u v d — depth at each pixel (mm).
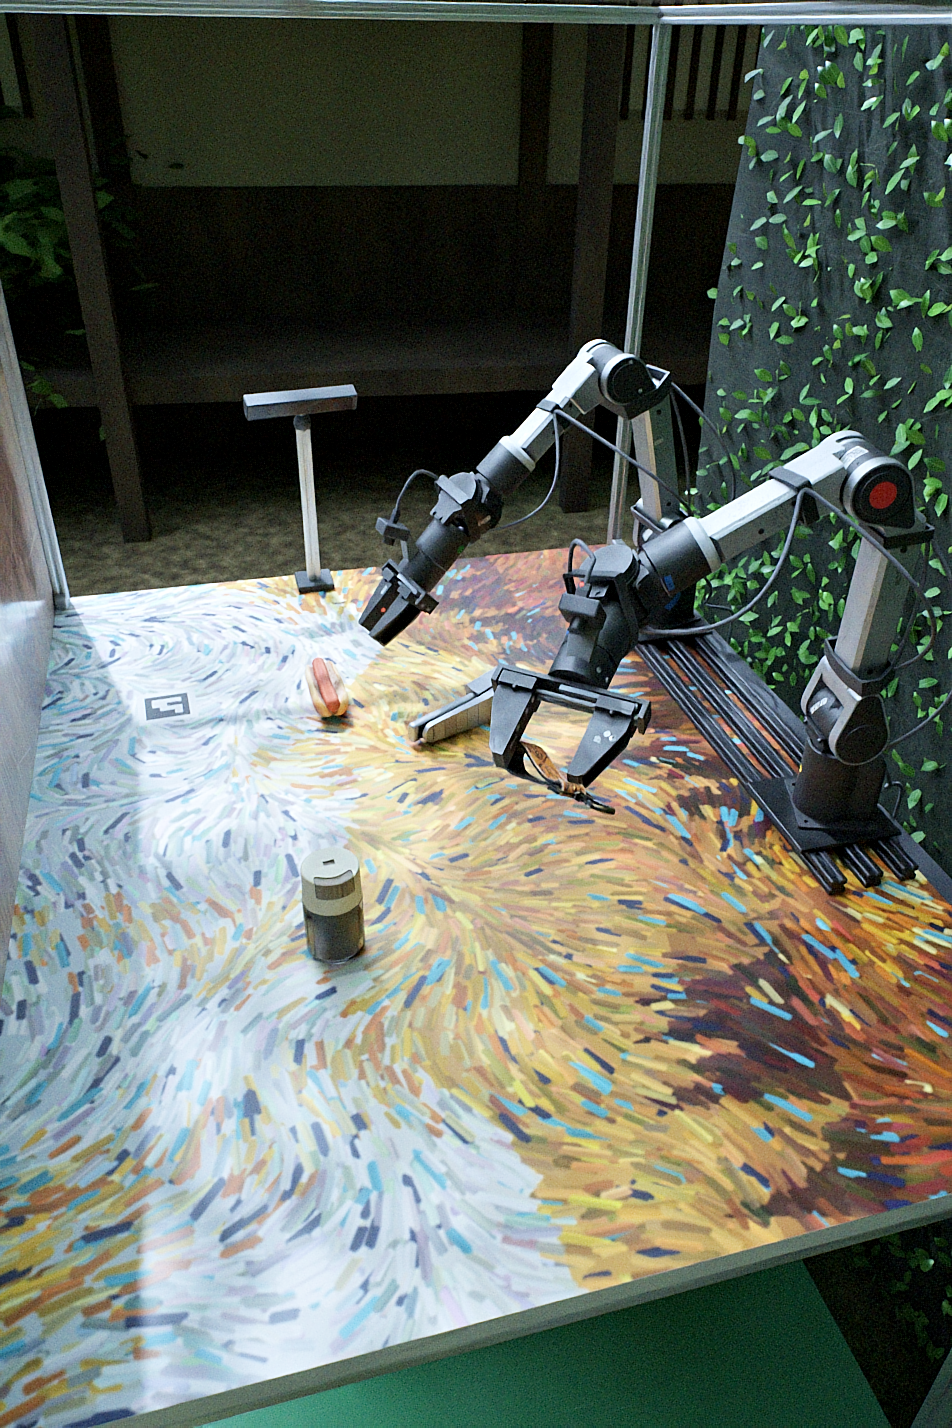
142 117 4334
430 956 1057
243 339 4434
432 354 4274
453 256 4816
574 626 926
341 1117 900
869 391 1323
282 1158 867
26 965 1040
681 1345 1373
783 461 1565
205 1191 841
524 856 1187
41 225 3760
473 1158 869
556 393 1370
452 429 5256
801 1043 973
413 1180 852
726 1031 983
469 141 4591
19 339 4381
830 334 1408
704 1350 1369
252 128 4423
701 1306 1416
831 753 1162
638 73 4544
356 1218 824
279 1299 771
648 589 1010
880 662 1095
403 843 1203
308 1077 934
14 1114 898
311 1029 978
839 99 1331
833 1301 1651
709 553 994
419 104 4482
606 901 1128
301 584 1730
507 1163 866
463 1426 1290
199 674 1509
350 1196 839
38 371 3985
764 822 1245
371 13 1369
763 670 1700
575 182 4755
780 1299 1425
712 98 4625
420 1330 754
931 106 1182
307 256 4710
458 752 1356
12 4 1272
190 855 1181
